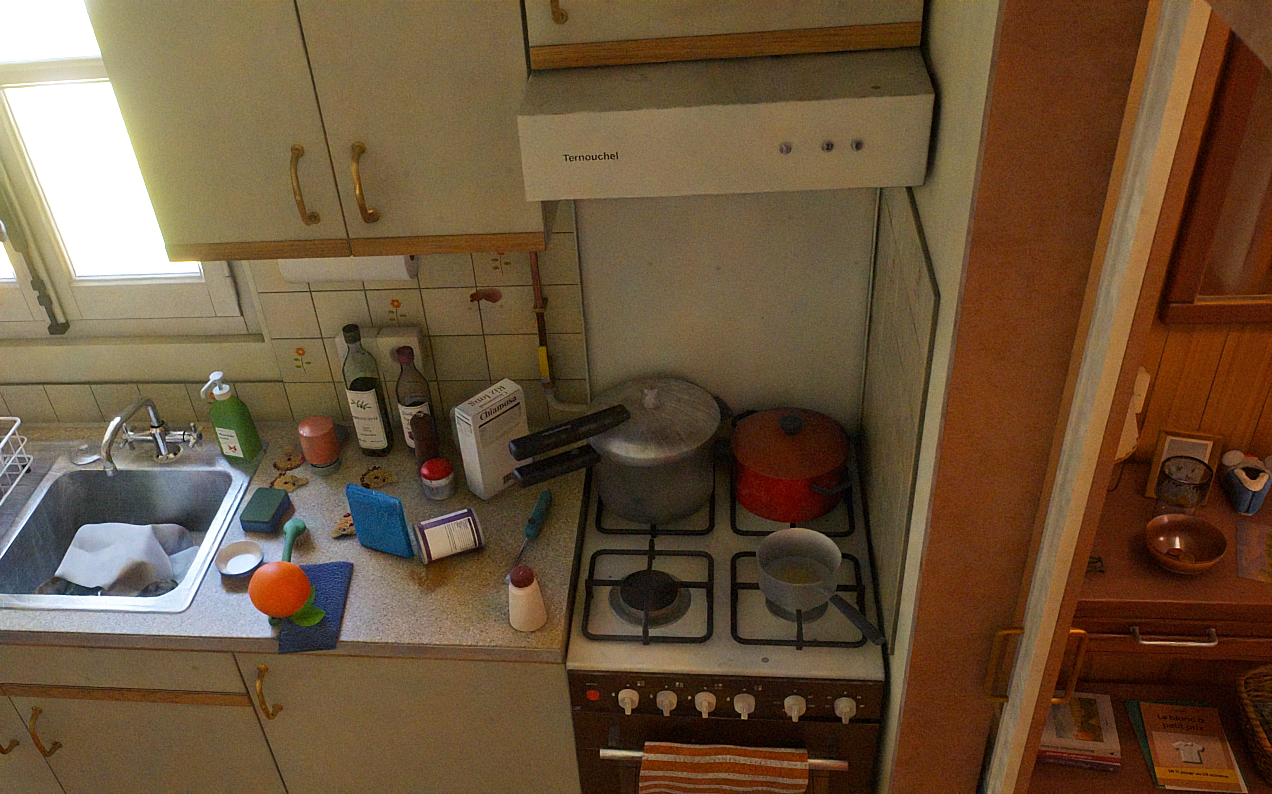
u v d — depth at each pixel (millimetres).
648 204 1989
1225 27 1004
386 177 1731
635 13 1528
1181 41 1017
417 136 1683
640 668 1904
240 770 2311
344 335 2194
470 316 2239
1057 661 1509
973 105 1220
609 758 1949
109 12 1632
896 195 1715
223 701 2168
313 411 2447
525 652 1915
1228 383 2103
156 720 2245
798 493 2014
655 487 2043
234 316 2375
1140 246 1139
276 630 2004
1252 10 569
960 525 1468
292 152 1718
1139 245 1139
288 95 1672
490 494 2207
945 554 1502
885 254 1836
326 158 1726
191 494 2431
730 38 1527
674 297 2089
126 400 2505
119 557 2240
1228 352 2064
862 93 1413
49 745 2354
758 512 2076
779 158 1469
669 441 1992
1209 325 2037
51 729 2317
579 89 1527
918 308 1519
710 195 1963
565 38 1562
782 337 2105
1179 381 2115
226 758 2292
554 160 1516
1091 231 1200
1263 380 2089
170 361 2434
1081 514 1355
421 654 1957
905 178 1462
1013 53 1101
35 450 2508
